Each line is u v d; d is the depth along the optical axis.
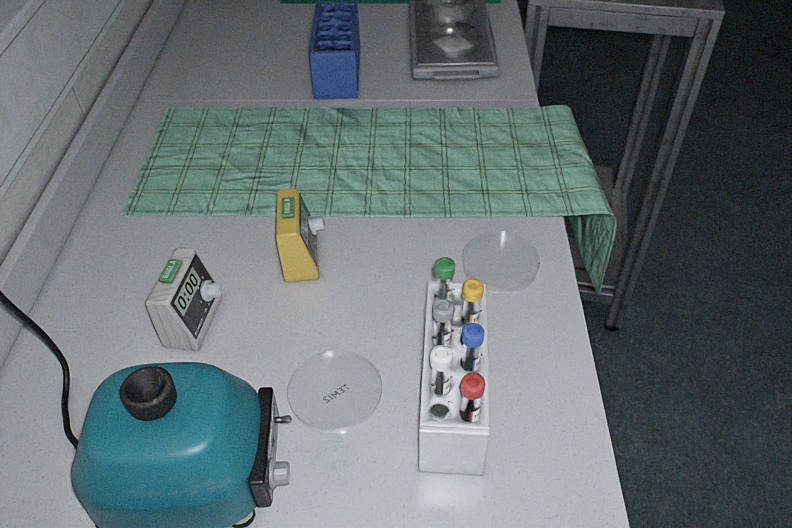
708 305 1.950
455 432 0.584
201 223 0.871
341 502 0.616
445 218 0.871
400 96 1.064
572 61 2.868
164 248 0.841
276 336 0.745
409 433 0.662
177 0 1.244
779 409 1.716
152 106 1.054
